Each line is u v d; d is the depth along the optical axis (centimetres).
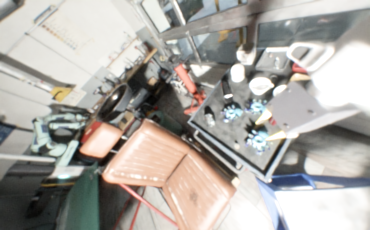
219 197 66.0
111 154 196.0
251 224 82.3
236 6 64.3
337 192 27.2
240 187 98.1
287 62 52.9
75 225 70.0
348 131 80.4
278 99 19.9
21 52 131.1
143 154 72.0
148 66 259.4
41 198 168.0
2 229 145.7
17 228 156.6
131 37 208.3
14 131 154.5
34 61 142.0
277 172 90.6
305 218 27.8
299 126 16.5
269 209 73.7
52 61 154.0
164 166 87.5
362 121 67.7
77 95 191.4
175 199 80.9
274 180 79.6
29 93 150.8
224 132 53.7
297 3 46.5
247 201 90.7
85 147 52.4
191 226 65.4
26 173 95.7
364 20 9.0
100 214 165.6
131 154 66.4
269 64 60.2
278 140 40.9
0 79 127.6
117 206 157.1
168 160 87.8
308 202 29.0
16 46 125.6
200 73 168.7
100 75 203.1
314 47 13.0
